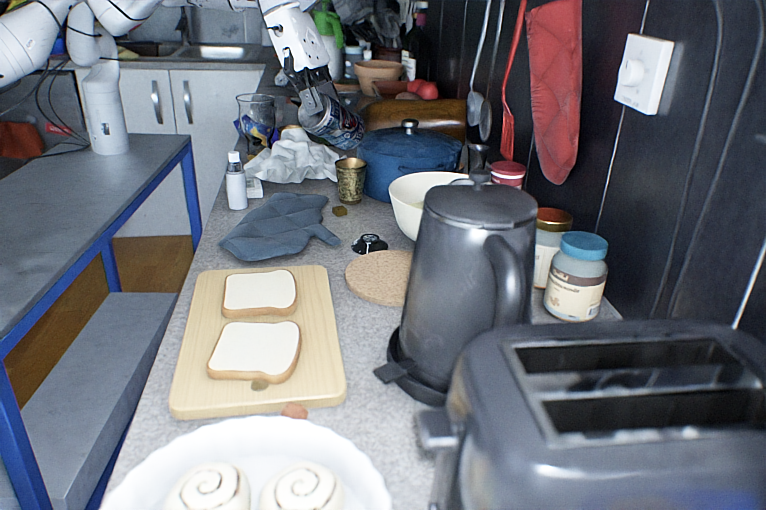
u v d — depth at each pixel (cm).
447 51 177.4
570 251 75.2
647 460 32.6
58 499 119.0
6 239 113.3
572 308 77.4
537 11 86.3
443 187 61.6
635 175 75.7
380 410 62.5
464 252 56.4
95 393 147.1
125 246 289.1
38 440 132.5
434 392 62.1
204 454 53.9
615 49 79.9
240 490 49.0
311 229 100.8
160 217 295.8
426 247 59.4
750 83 52.6
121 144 162.1
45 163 153.4
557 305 78.5
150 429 58.9
